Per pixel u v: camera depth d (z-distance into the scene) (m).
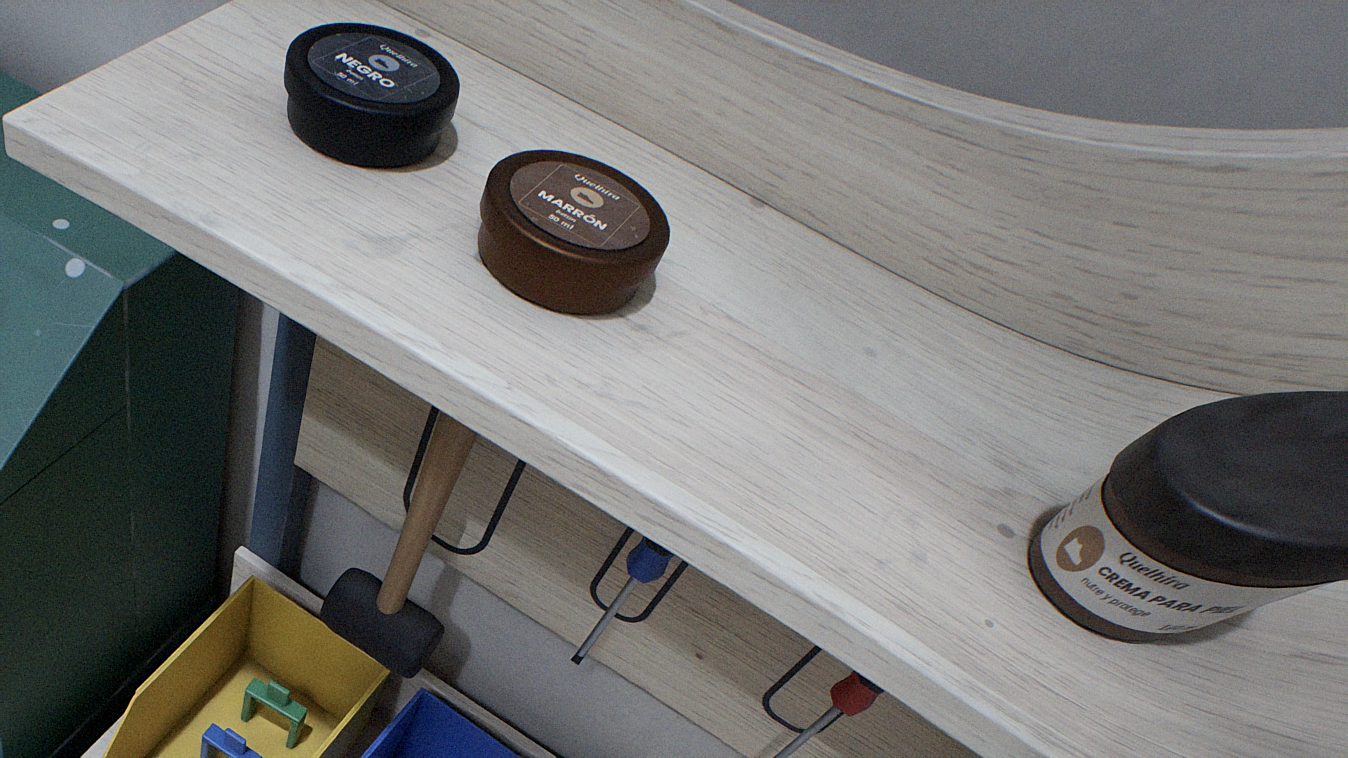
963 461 0.359
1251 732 0.310
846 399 0.366
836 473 0.343
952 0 0.401
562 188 0.358
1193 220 0.368
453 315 0.352
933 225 0.395
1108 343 0.394
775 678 0.627
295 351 0.687
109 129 0.380
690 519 0.321
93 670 0.884
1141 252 0.376
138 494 0.757
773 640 0.607
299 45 0.381
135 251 0.600
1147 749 0.303
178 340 0.673
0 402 0.592
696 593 0.618
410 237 0.371
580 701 0.835
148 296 0.611
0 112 0.655
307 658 0.878
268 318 0.739
